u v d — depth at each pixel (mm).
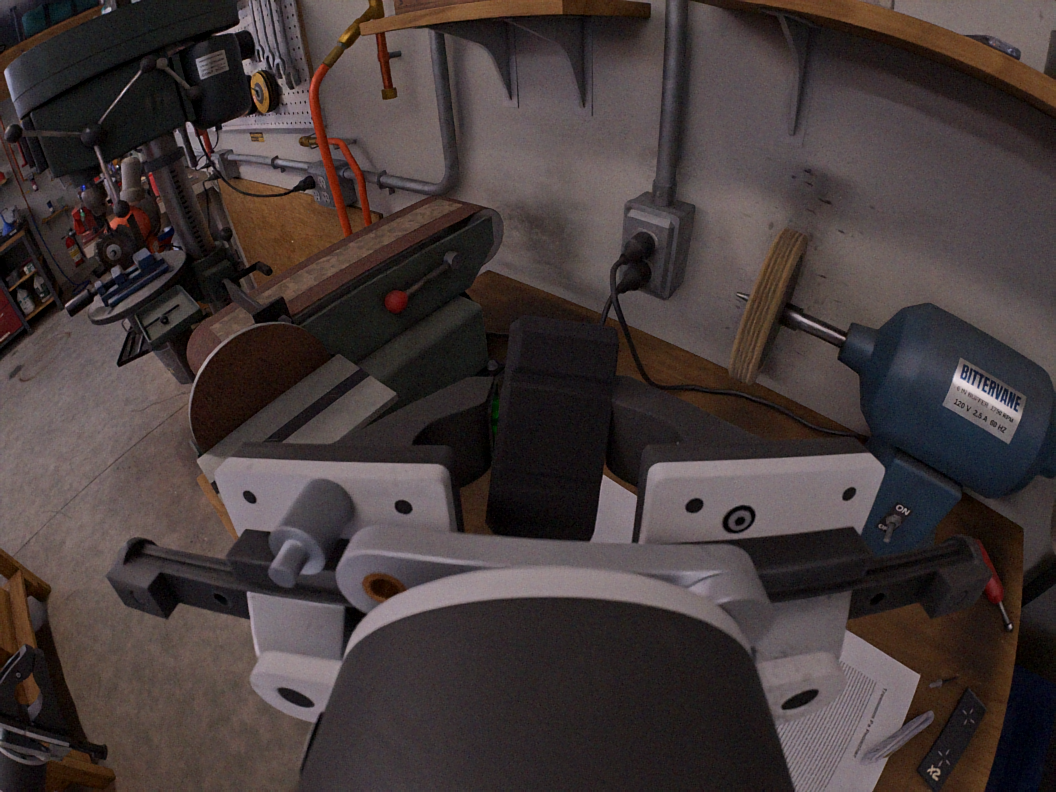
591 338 121
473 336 580
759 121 398
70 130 479
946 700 277
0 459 1727
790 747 290
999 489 246
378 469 71
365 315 480
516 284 794
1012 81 130
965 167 274
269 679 53
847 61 297
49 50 355
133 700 986
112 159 576
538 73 524
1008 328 315
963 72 215
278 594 68
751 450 72
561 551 54
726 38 360
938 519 310
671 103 420
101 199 615
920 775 233
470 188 739
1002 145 233
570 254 693
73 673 998
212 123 711
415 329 539
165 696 1019
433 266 527
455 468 78
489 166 683
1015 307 300
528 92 553
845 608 60
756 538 70
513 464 120
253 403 379
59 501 1535
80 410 1984
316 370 419
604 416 121
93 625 1147
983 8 169
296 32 707
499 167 672
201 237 818
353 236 532
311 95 562
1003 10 155
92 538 1411
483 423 124
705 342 625
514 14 328
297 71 761
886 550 370
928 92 260
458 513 79
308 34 725
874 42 267
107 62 457
